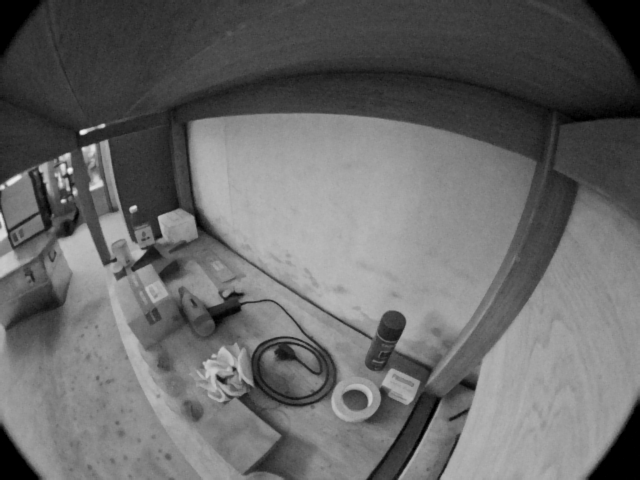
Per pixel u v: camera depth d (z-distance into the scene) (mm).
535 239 243
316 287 783
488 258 383
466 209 386
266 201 783
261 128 665
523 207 302
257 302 782
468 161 350
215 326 675
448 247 440
